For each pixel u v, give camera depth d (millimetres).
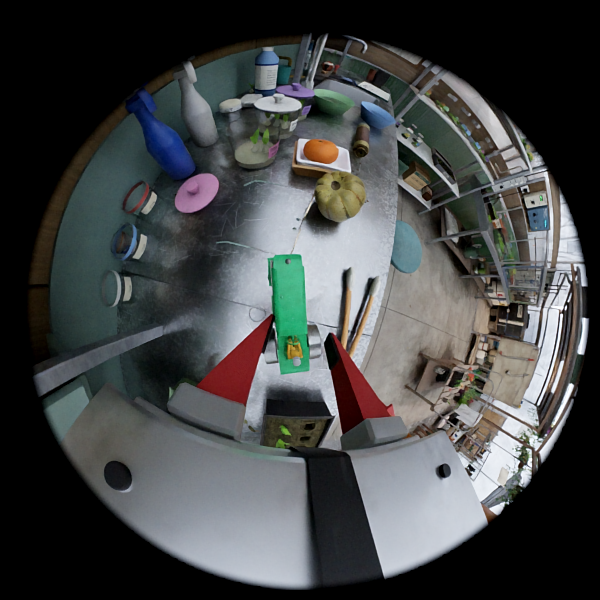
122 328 187
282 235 247
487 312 2247
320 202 198
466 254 1262
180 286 219
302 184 238
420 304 1449
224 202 214
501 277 860
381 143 253
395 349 1439
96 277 104
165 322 218
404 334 1441
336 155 179
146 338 168
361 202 194
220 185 204
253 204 227
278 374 279
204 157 177
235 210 222
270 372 275
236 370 53
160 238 192
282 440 255
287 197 237
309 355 121
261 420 286
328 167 200
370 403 60
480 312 2058
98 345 69
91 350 55
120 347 106
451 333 1726
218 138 167
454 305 1661
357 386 69
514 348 955
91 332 101
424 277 1421
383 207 280
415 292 1408
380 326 1355
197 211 204
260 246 242
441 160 575
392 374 1489
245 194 220
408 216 1283
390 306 1347
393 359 1454
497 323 2069
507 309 1716
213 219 215
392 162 269
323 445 1465
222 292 239
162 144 72
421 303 1451
